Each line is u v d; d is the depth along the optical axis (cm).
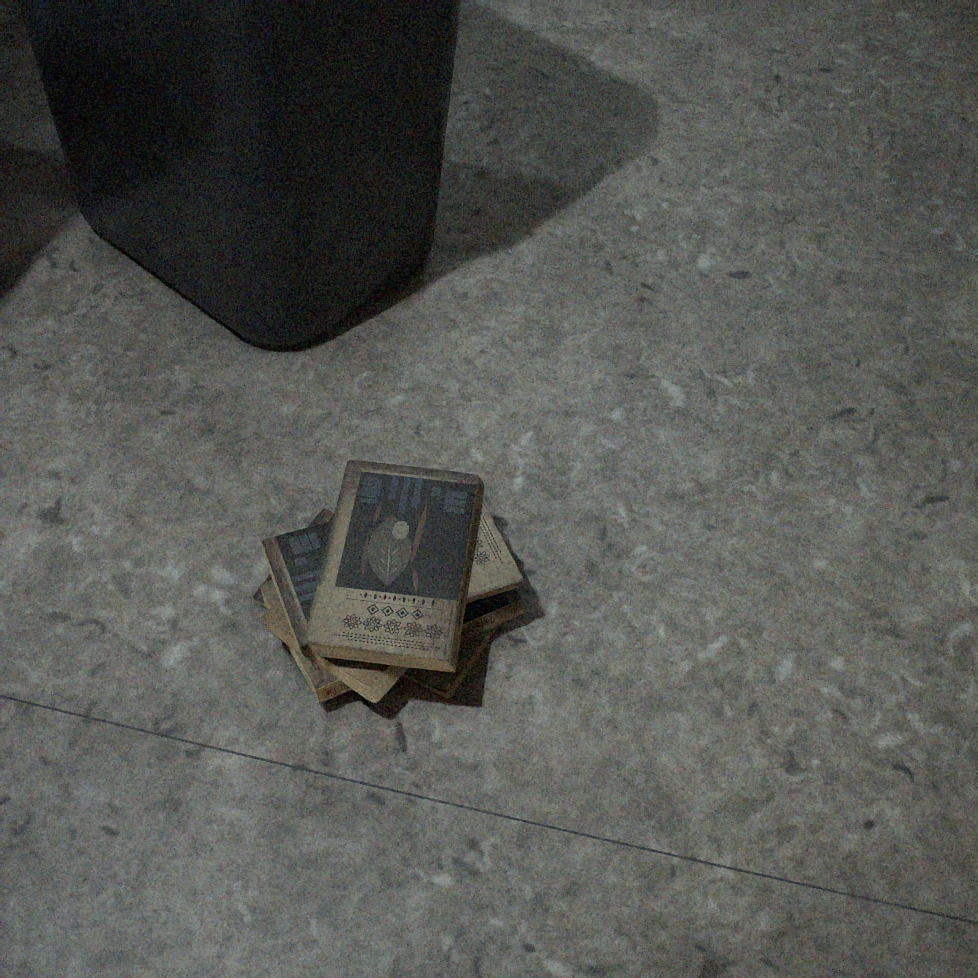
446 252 139.7
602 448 124.8
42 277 134.5
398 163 122.1
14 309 131.6
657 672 110.6
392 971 94.6
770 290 139.0
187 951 94.6
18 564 113.6
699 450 125.3
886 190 150.1
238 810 101.3
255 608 112.2
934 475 125.1
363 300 131.7
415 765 104.4
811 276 140.6
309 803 102.0
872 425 128.4
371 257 128.1
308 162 111.9
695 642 112.6
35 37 119.9
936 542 120.3
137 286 134.3
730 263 141.1
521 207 144.7
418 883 98.6
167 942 94.9
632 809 103.1
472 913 97.5
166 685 107.4
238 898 97.2
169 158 116.8
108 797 101.3
